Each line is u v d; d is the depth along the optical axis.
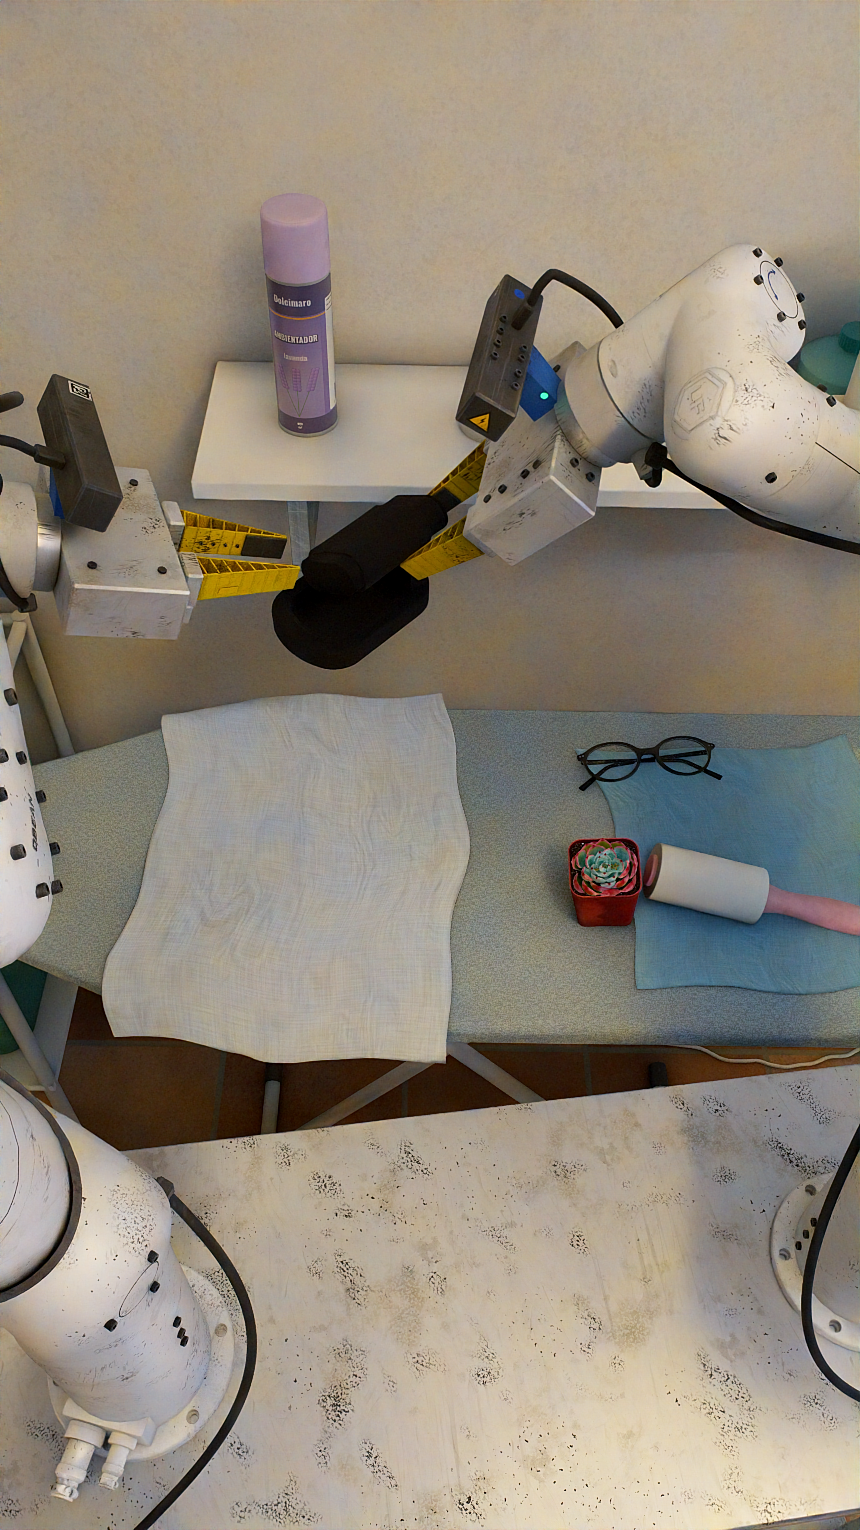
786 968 1.053
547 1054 1.947
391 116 1.015
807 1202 0.879
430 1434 0.785
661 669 1.540
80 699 1.591
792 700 1.585
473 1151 0.909
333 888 1.099
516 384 0.712
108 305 1.151
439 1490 0.765
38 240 1.101
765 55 0.976
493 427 0.712
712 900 1.043
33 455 0.711
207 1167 0.897
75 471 0.705
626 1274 0.853
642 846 1.136
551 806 1.166
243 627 1.485
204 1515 0.753
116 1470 0.740
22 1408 0.790
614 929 1.077
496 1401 0.798
